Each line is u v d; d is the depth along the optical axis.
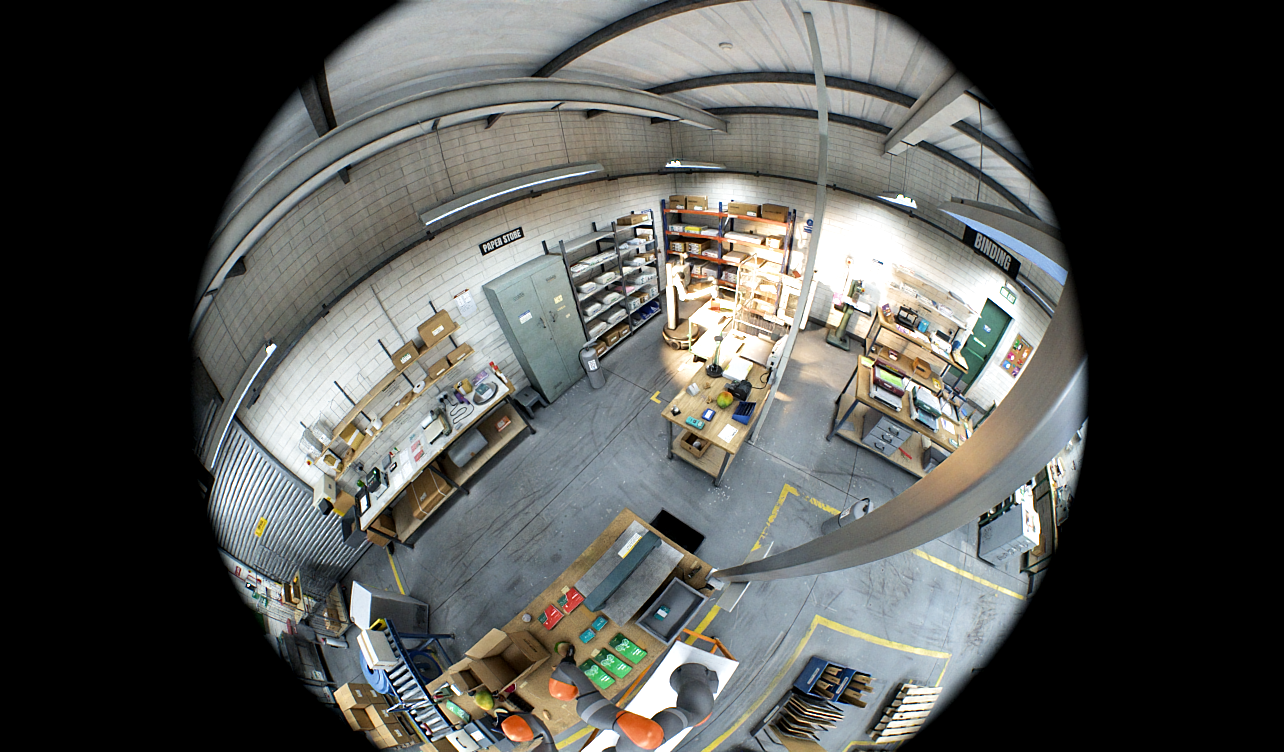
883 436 1.901
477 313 2.611
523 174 1.322
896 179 1.543
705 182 3.790
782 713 0.560
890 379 1.797
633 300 4.191
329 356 1.265
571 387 3.725
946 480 0.092
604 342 3.996
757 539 1.955
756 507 2.185
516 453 2.989
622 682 0.741
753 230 3.900
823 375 3.248
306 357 1.018
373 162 0.839
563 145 2.285
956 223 1.107
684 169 3.819
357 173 0.768
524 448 3.035
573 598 1.143
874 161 1.621
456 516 2.364
